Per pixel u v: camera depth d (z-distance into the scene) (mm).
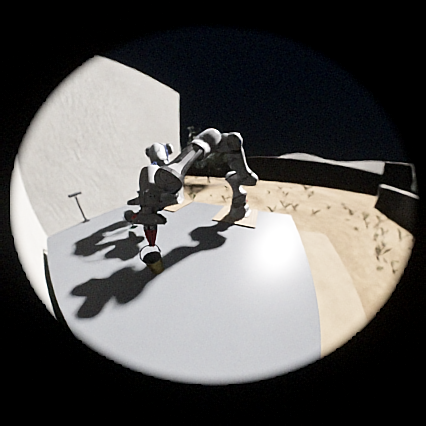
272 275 408
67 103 545
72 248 454
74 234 584
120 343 134
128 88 1122
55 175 736
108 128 1168
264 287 359
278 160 9067
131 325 200
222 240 649
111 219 852
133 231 707
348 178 6962
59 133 634
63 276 271
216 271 445
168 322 236
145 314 248
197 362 126
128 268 421
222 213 972
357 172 6391
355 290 681
